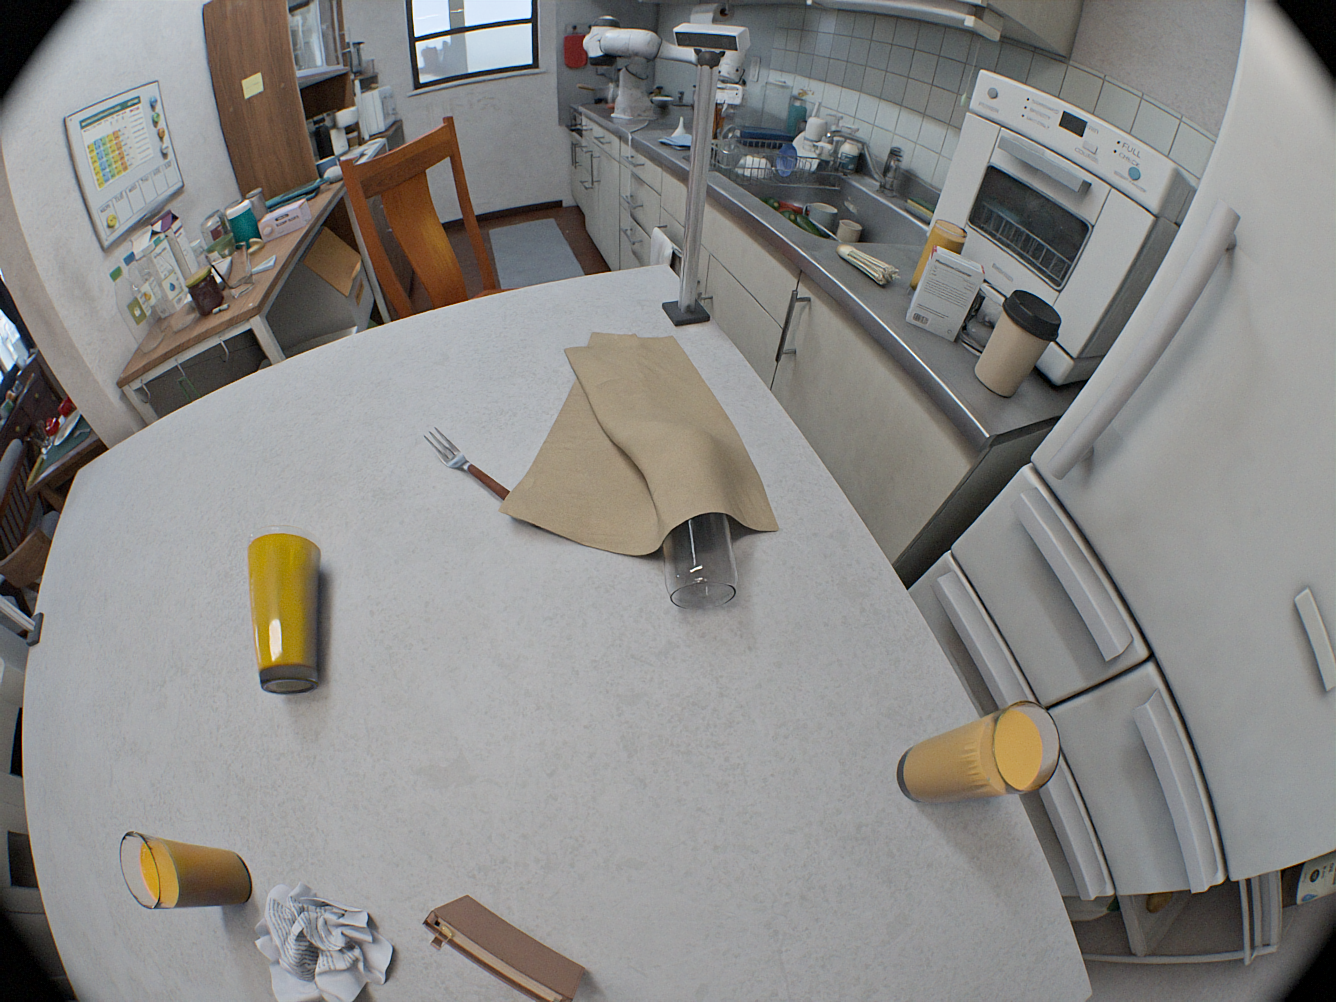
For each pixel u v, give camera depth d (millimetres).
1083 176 398
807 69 1221
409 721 361
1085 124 346
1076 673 405
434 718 366
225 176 845
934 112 889
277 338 1164
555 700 389
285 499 485
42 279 218
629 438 517
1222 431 209
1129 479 317
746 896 298
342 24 1010
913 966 247
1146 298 248
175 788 257
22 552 348
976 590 558
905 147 1046
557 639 422
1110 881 310
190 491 478
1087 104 495
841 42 1018
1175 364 241
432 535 475
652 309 739
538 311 725
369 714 359
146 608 365
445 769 341
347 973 197
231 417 567
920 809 338
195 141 618
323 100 1290
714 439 502
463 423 571
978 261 652
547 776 349
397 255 1881
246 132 804
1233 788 174
